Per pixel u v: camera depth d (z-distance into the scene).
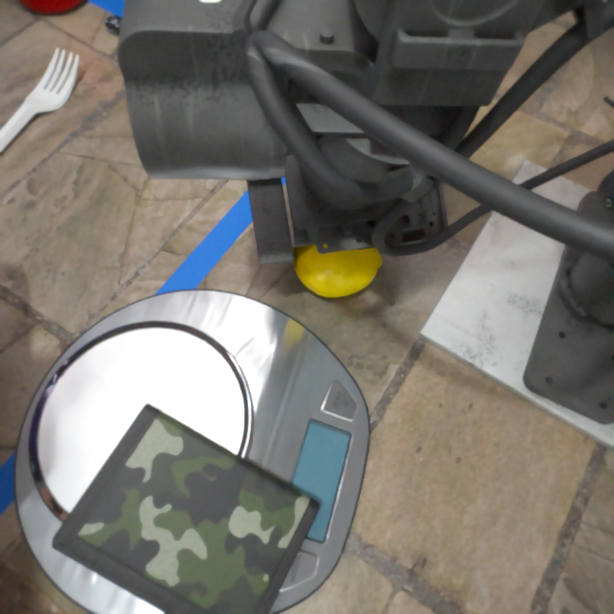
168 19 0.136
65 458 0.298
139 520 0.265
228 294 0.353
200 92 0.153
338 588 0.302
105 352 0.327
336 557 0.299
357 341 0.372
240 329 0.342
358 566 0.307
